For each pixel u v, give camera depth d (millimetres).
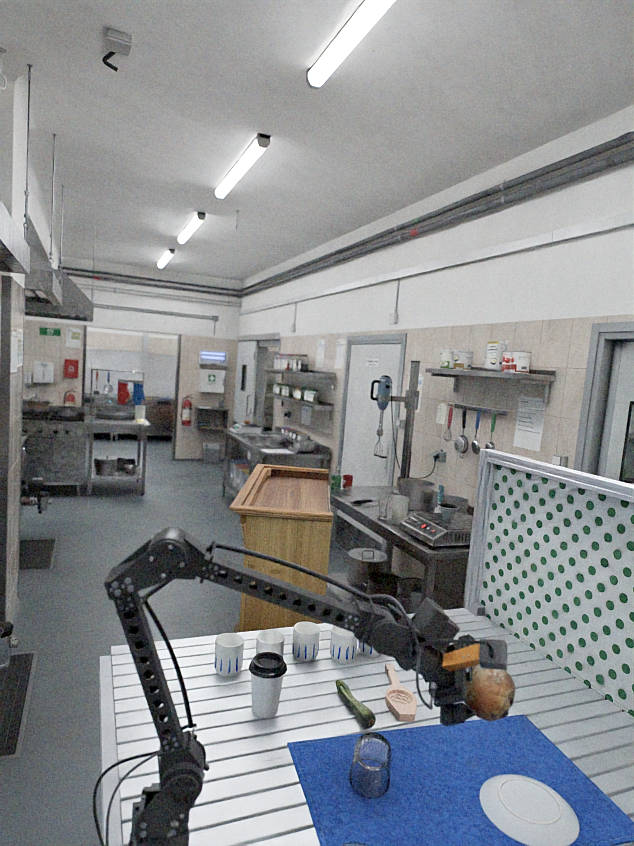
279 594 930
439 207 4109
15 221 3083
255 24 2255
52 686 2899
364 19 2062
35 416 6556
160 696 918
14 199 3016
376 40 2298
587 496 1655
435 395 4072
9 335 2998
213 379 9326
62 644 3316
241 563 4883
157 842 917
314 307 6353
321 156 3606
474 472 3635
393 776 1195
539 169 3093
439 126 3039
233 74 2663
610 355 2773
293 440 5885
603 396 2791
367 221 5077
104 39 2452
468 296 3759
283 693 1472
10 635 2397
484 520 2058
